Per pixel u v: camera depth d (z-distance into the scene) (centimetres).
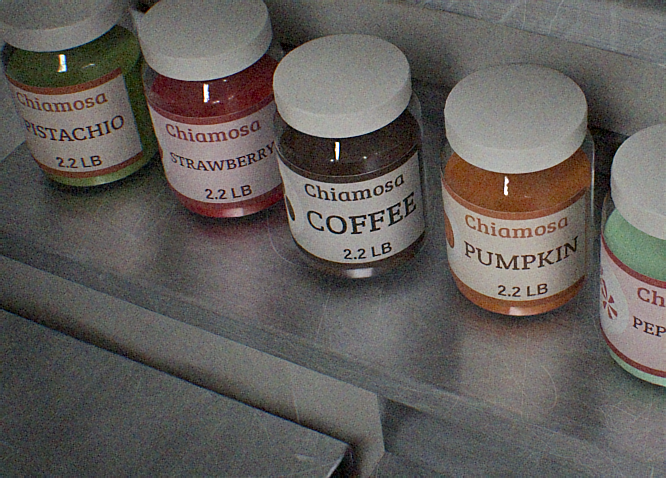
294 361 98.1
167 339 157.2
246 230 104.7
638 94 102.9
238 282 100.5
